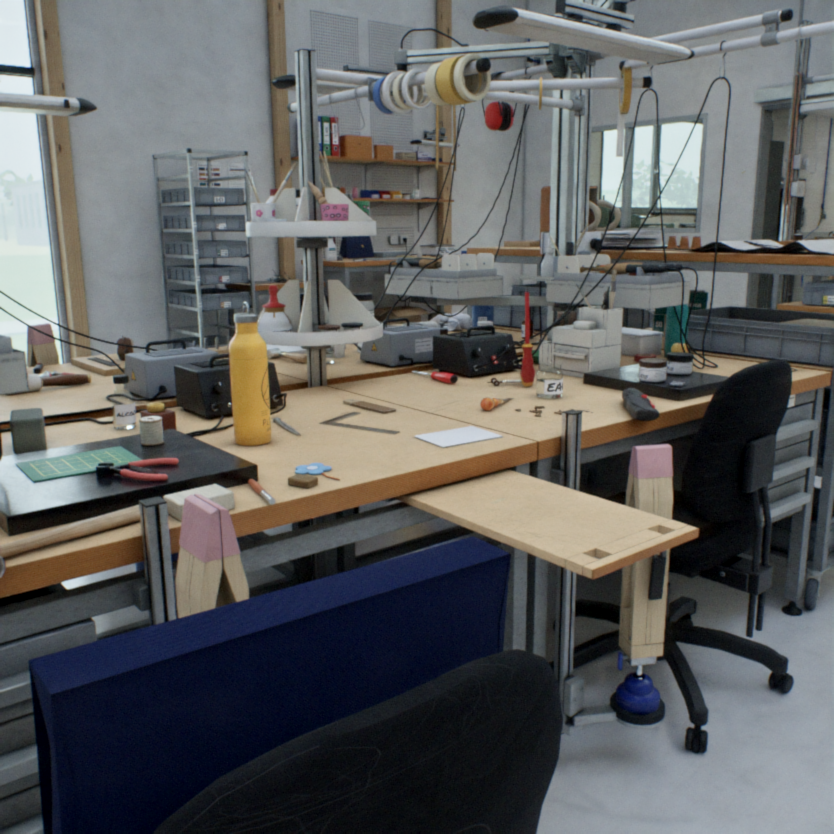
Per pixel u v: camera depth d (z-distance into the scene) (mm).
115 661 528
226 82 6694
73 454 1494
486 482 1575
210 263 6872
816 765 1868
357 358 2751
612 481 2629
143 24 6221
